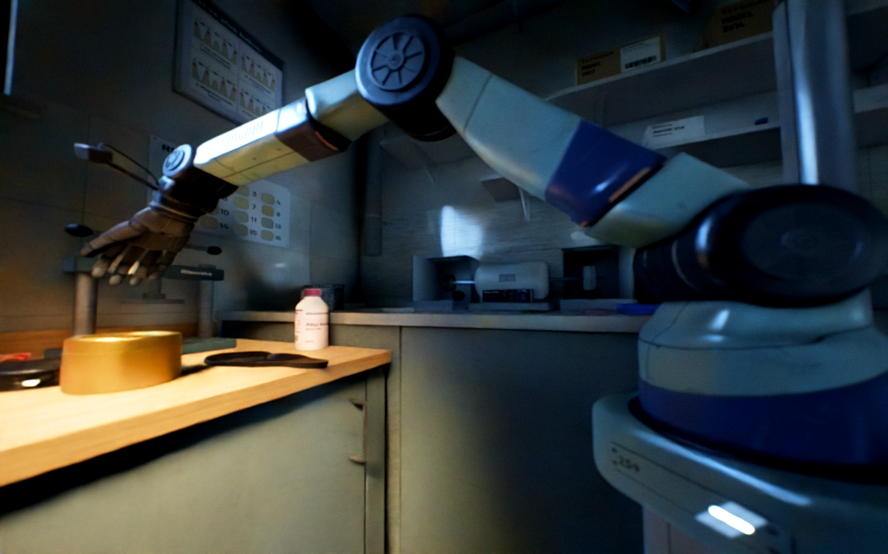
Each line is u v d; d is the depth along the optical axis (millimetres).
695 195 220
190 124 823
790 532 159
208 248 656
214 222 868
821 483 164
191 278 608
